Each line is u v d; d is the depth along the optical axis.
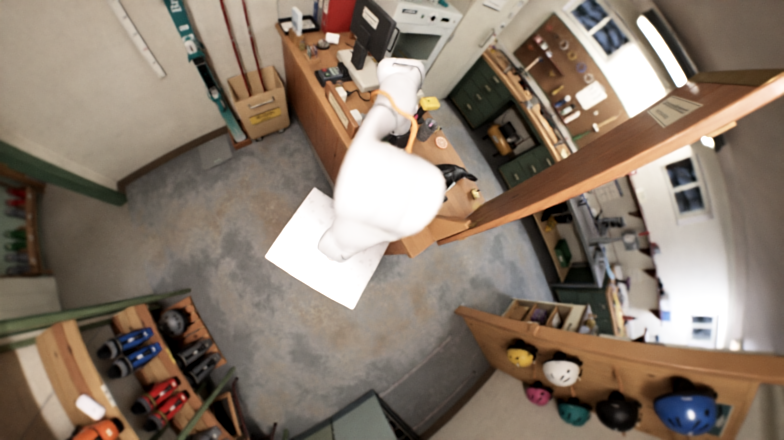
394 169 0.173
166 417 0.414
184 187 1.287
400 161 0.179
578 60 1.394
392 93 0.262
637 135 0.238
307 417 1.135
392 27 0.632
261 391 1.094
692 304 0.942
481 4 1.061
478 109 2.314
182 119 1.074
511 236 2.365
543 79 1.827
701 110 0.102
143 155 1.017
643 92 1.019
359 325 1.517
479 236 2.171
